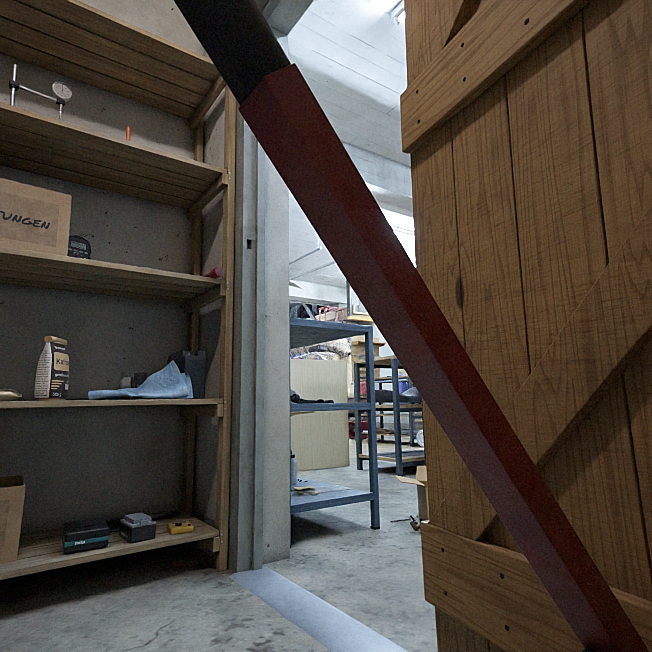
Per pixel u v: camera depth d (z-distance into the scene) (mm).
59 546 1385
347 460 3877
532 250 628
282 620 1145
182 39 2129
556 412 560
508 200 671
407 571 1457
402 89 3605
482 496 660
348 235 249
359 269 260
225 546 1504
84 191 1792
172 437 1838
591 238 553
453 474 743
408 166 4760
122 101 1929
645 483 485
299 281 9071
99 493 1669
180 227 1986
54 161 1622
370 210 251
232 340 1623
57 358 1373
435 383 276
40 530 1560
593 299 526
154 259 1903
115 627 1136
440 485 769
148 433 1790
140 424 1778
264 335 1615
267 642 1044
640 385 494
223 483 1530
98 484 1672
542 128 626
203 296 1760
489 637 636
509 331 655
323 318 9681
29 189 1427
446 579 717
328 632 1072
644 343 487
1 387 1556
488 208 706
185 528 1485
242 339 1583
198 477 1795
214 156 1952
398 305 257
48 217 1448
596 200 550
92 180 1756
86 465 1659
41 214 1437
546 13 610
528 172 642
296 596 1270
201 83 1853
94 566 1567
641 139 509
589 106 569
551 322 594
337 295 9559
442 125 813
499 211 685
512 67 681
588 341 529
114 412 1734
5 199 1384
